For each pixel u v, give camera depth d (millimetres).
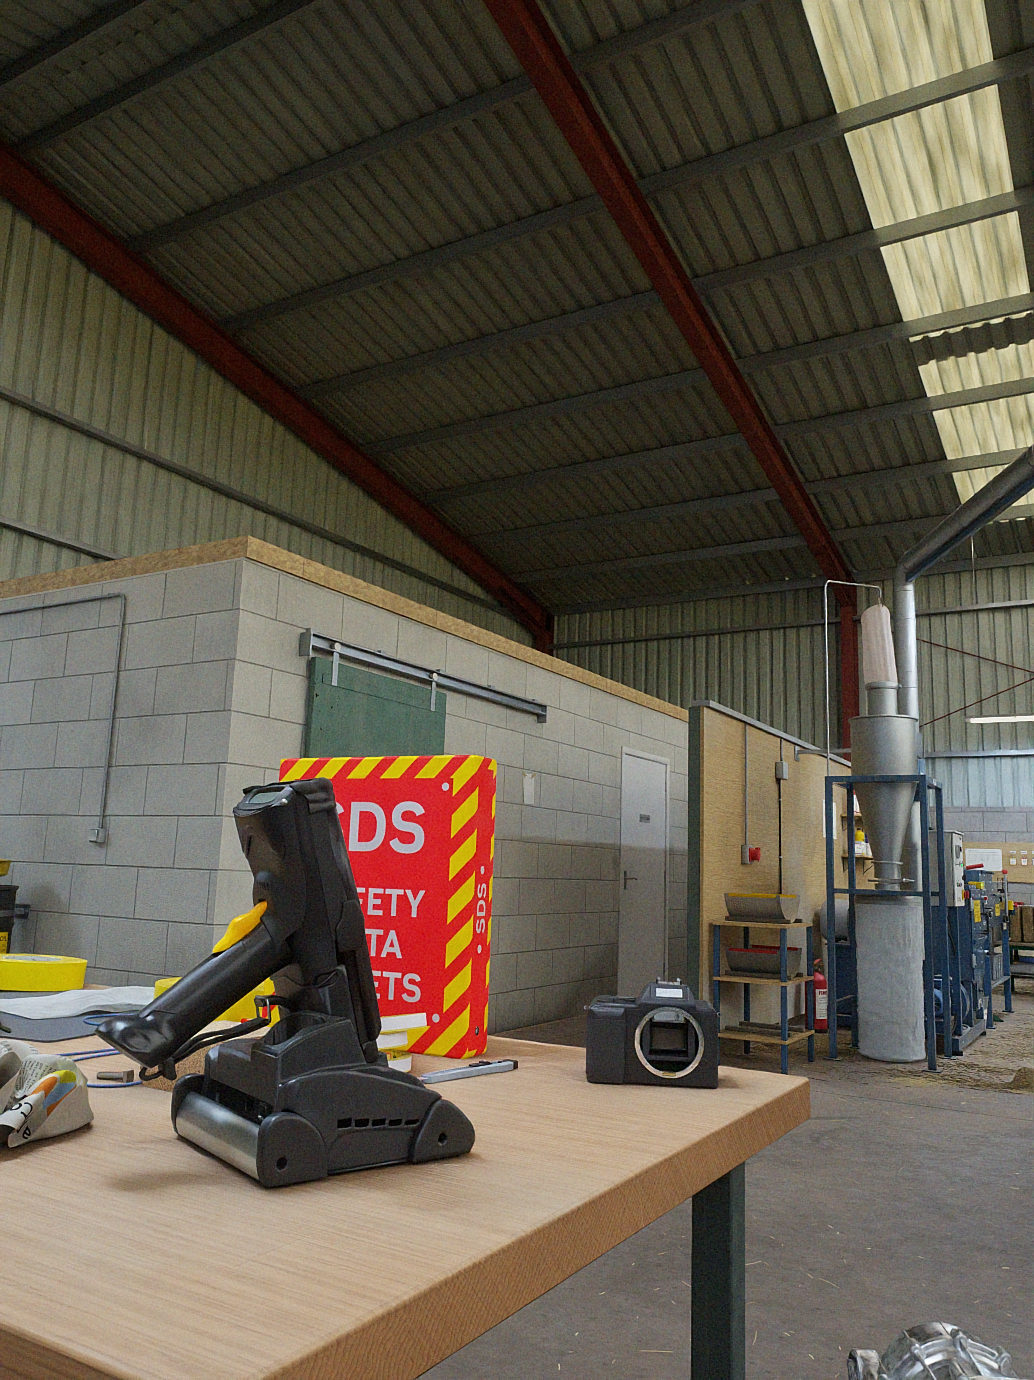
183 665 5180
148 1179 622
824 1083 5470
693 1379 947
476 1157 695
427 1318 477
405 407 12527
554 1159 697
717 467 12826
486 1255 524
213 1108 684
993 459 11767
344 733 5564
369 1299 461
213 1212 568
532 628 16876
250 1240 528
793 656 15179
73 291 9981
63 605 5767
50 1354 411
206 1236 531
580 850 7937
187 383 11142
